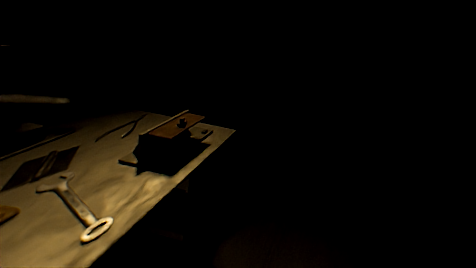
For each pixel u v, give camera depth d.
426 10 4.329
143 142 0.403
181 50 0.975
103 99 0.602
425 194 0.990
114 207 0.312
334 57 2.803
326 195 0.902
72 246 0.258
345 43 3.088
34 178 0.334
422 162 1.240
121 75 0.735
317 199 0.875
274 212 0.789
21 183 0.327
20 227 0.270
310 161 1.105
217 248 0.644
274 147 1.143
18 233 0.263
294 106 1.381
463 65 3.227
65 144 0.422
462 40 3.962
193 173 0.501
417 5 4.114
